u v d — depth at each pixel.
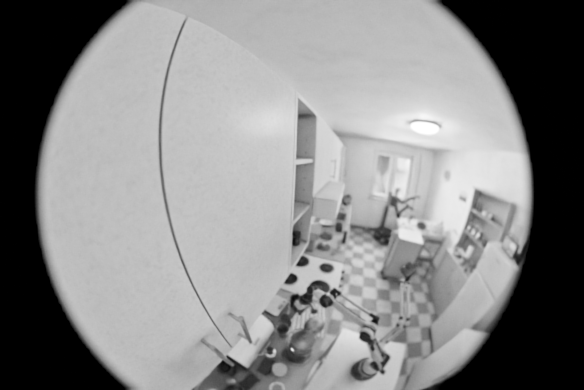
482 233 0.754
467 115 0.440
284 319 0.790
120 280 0.077
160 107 0.114
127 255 0.092
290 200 0.491
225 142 0.212
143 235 0.113
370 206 3.733
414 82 0.496
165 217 0.140
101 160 0.063
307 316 0.831
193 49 0.109
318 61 0.587
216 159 0.203
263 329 0.648
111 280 0.067
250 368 0.437
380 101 0.960
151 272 0.118
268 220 0.375
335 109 1.448
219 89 0.173
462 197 1.402
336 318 1.479
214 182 0.207
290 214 0.510
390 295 1.661
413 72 0.412
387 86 0.677
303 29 0.344
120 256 0.084
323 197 0.780
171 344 0.114
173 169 0.143
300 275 1.253
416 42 0.206
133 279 0.094
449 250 1.289
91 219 0.056
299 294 1.037
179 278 0.156
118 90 0.056
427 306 1.178
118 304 0.065
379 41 0.308
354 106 1.243
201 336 0.177
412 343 0.748
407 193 3.267
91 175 0.055
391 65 0.443
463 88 0.250
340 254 1.543
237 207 0.263
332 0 0.166
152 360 0.066
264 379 0.375
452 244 1.497
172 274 0.147
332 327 1.350
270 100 0.296
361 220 3.931
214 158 0.199
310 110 0.572
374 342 0.312
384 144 3.181
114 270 0.073
